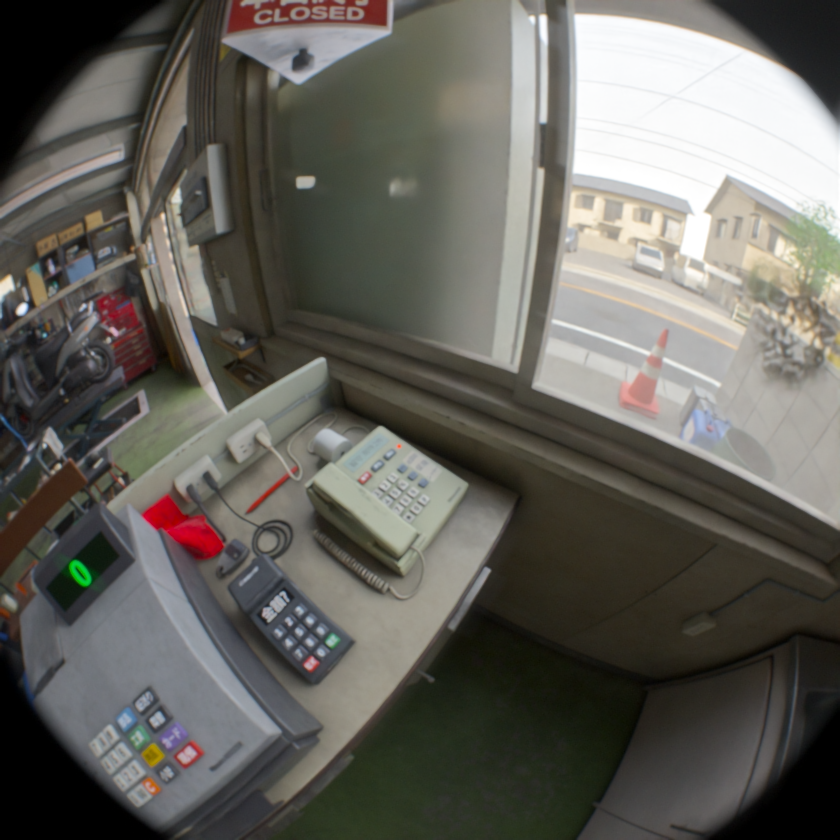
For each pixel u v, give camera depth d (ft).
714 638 1.240
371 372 1.994
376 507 1.242
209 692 0.410
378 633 1.001
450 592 1.162
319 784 0.491
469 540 1.376
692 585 1.208
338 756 0.555
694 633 1.252
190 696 0.372
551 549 1.822
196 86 1.027
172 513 1.164
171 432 6.154
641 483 1.213
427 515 1.390
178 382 8.369
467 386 1.693
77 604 0.325
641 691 2.157
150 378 8.816
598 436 1.357
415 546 1.230
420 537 1.265
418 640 0.985
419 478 1.538
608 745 1.664
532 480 1.584
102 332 6.832
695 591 1.209
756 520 0.861
